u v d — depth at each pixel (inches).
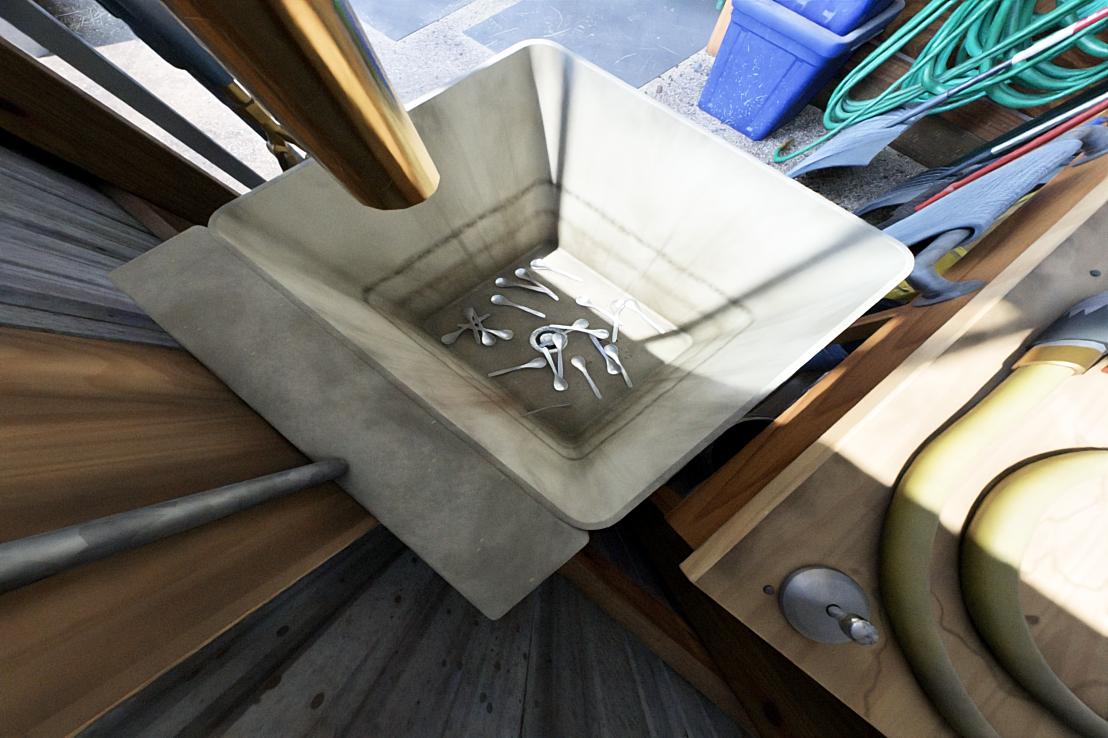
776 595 6.88
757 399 7.80
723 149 9.58
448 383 11.21
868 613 6.59
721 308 16.18
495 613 6.76
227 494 4.70
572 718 7.92
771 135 51.01
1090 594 6.94
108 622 3.32
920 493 6.77
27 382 4.88
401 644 6.81
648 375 20.27
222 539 4.76
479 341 19.32
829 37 35.51
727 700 12.97
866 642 5.79
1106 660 6.67
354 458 7.42
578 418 19.65
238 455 6.32
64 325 8.21
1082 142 12.39
